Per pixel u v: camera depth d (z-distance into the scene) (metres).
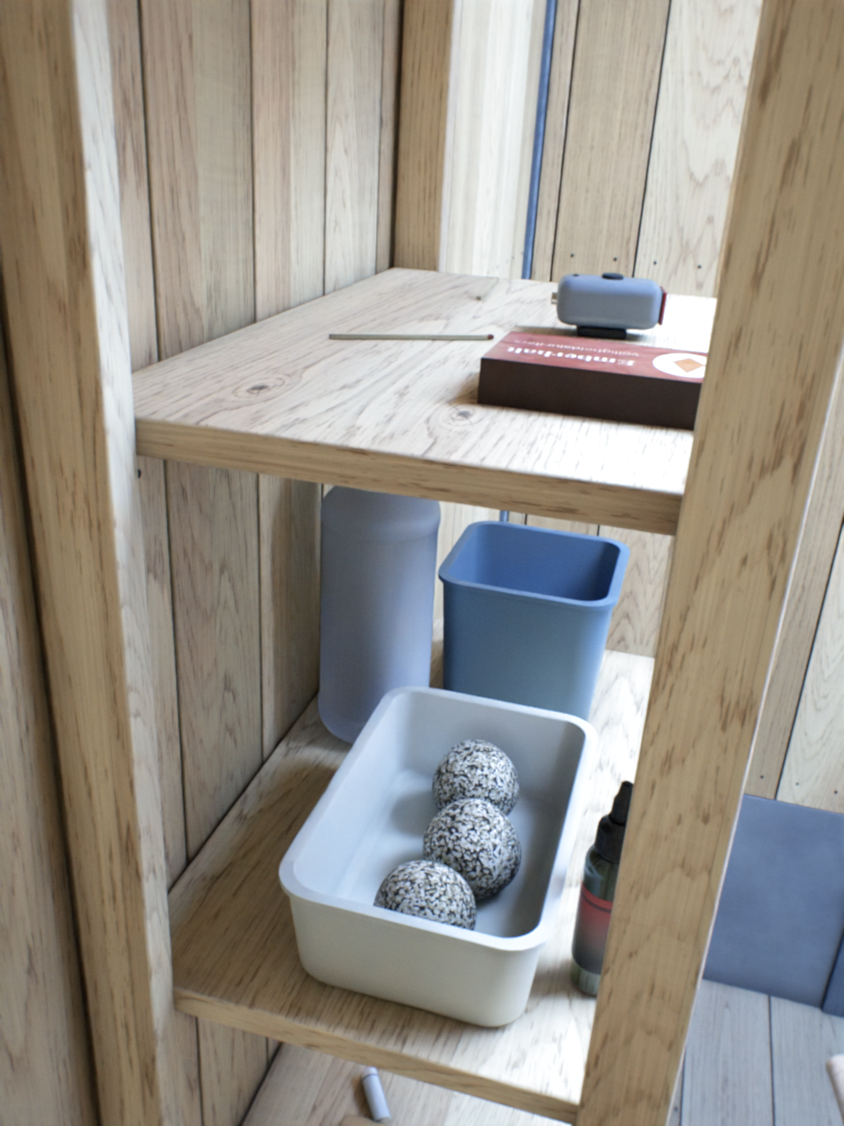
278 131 0.596
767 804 1.663
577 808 0.593
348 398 0.453
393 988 0.533
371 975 0.533
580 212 1.386
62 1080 0.531
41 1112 0.515
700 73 1.281
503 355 0.454
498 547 0.870
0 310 0.391
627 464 0.386
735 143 1.301
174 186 0.494
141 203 0.468
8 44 0.342
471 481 0.381
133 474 0.416
